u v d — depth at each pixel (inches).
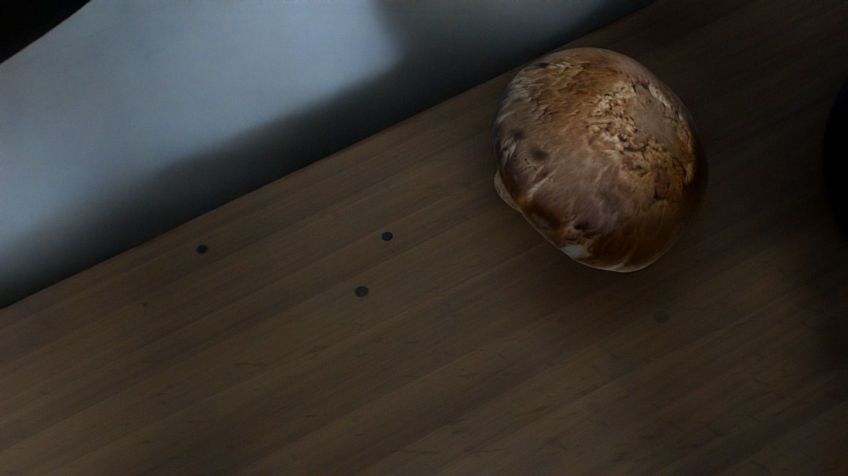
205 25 10.09
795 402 9.07
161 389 9.36
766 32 11.41
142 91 10.23
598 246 8.97
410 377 9.33
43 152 10.12
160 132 10.67
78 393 9.36
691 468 8.79
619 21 11.61
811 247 9.91
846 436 8.89
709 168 10.45
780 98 10.90
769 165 10.44
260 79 10.87
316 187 10.50
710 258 9.89
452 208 10.30
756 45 11.31
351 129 12.03
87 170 10.52
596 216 8.85
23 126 9.81
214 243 10.18
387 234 10.16
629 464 8.83
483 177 10.49
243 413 9.20
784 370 9.24
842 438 8.88
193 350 9.56
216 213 10.39
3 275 10.87
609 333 9.50
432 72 12.08
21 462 9.03
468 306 9.70
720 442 8.90
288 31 10.64
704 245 9.97
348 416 9.15
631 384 9.22
